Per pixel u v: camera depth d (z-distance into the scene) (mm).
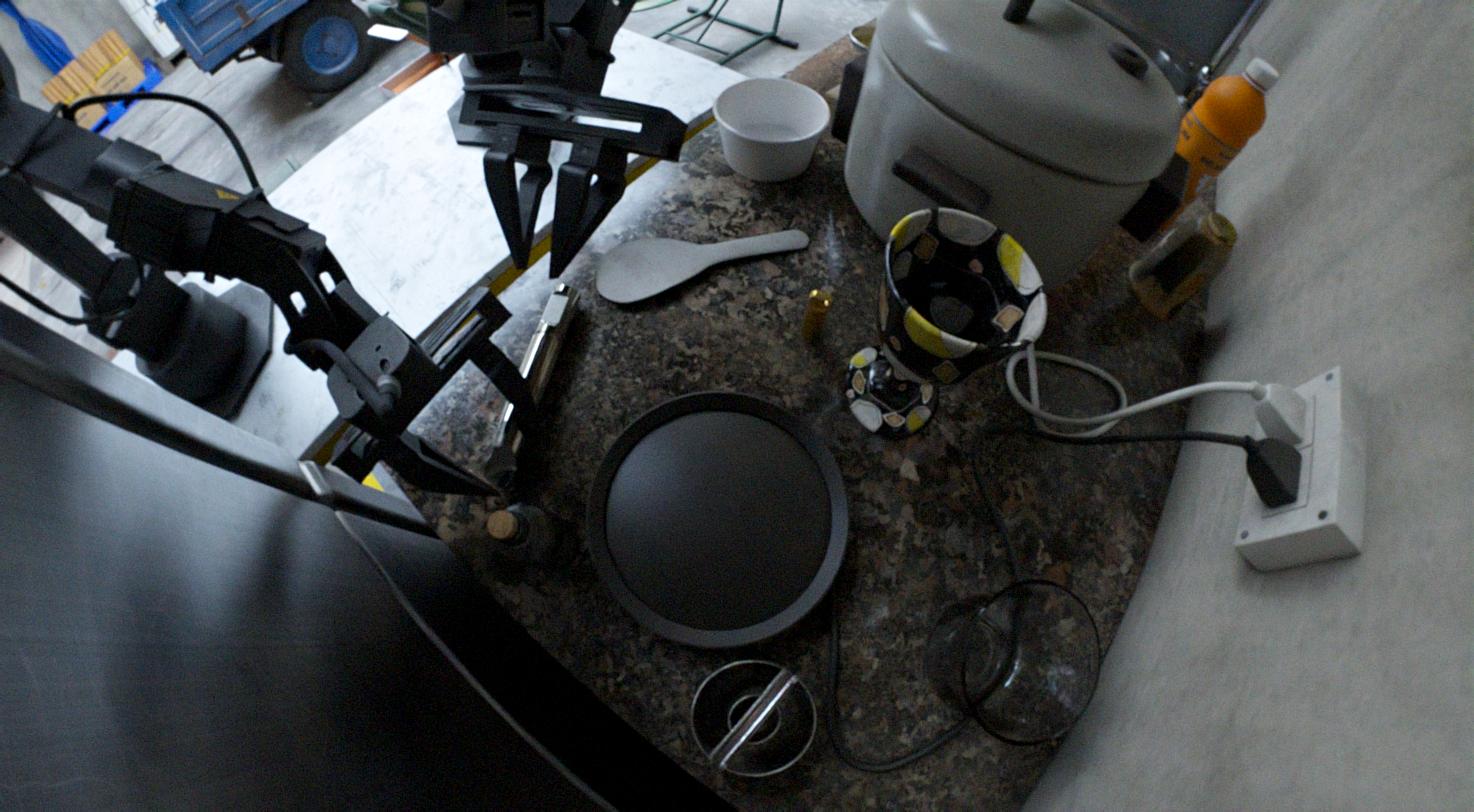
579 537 347
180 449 183
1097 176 253
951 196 297
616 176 288
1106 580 323
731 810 338
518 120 267
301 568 201
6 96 109
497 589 331
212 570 140
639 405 386
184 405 201
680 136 269
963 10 262
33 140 121
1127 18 750
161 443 171
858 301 422
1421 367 136
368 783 124
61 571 74
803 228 454
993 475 360
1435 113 144
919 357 264
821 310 367
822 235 451
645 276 423
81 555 85
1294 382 246
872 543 343
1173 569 288
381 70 2075
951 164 302
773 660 313
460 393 392
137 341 331
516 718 253
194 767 74
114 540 101
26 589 61
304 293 223
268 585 167
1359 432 163
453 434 378
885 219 392
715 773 283
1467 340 109
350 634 194
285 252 210
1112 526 339
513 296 428
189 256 189
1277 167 366
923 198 343
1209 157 352
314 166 577
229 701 102
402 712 176
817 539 329
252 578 161
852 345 405
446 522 350
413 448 290
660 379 394
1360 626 120
